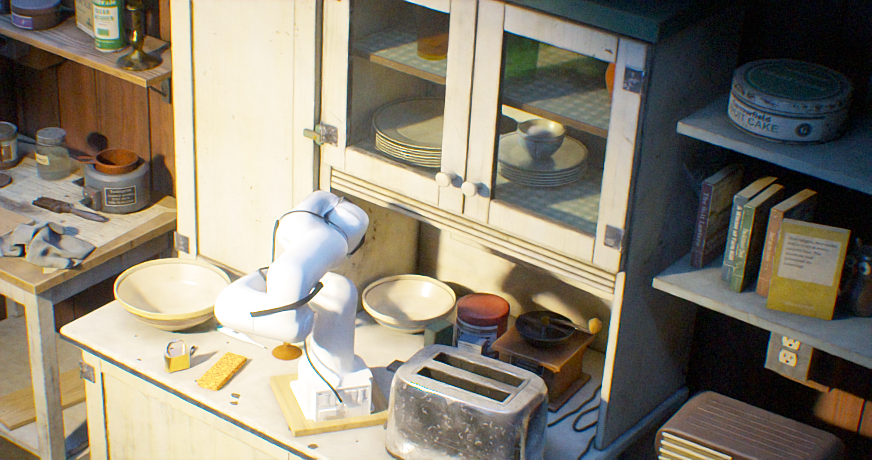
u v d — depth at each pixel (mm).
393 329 3384
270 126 3256
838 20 2882
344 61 3055
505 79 2996
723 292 2868
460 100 2924
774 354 3084
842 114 2680
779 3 2939
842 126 2698
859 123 2763
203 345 3355
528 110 2905
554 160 3133
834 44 2906
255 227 3405
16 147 4095
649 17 2619
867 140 2706
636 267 2908
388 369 3031
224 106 3313
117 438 3518
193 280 3491
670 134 2818
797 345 3042
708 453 2976
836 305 2843
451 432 2933
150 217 3907
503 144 3170
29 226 3751
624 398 3082
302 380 3116
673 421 3022
